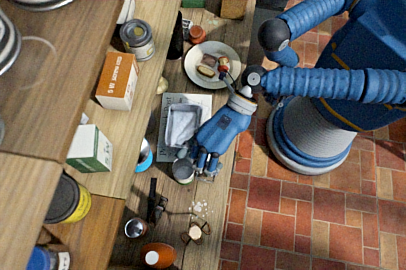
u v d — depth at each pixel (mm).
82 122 614
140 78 677
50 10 361
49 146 298
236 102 780
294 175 1951
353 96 719
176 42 1094
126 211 965
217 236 952
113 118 635
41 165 290
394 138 2096
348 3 1023
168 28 735
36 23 354
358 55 1126
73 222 544
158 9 756
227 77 1168
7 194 278
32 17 357
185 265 915
